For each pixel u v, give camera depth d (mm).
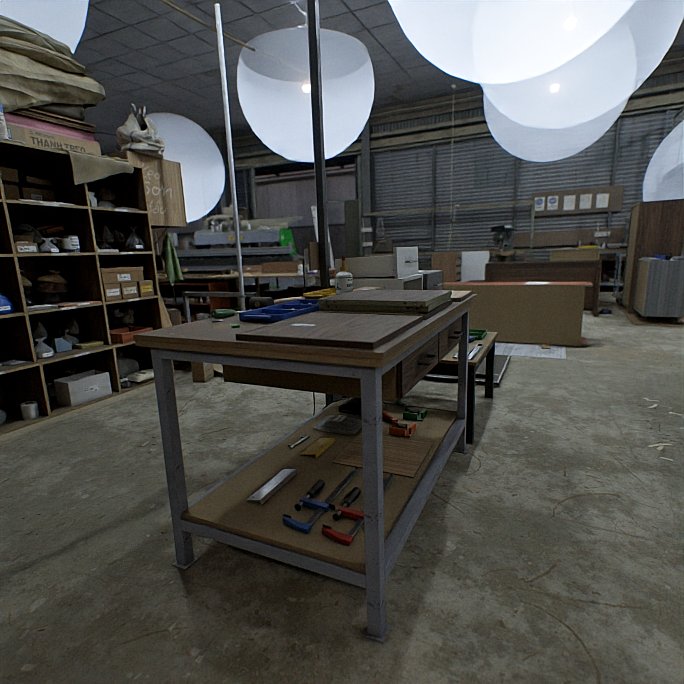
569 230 9616
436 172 10619
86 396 3201
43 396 2925
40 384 2911
